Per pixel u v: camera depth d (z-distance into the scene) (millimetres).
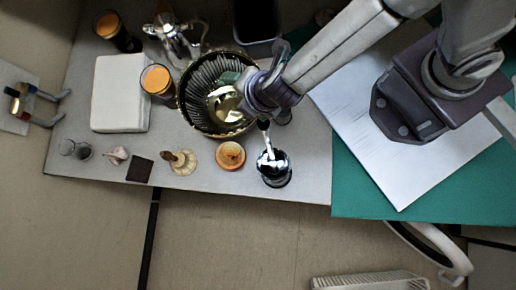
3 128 765
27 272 897
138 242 1581
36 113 882
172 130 897
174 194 1786
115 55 891
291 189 832
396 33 867
